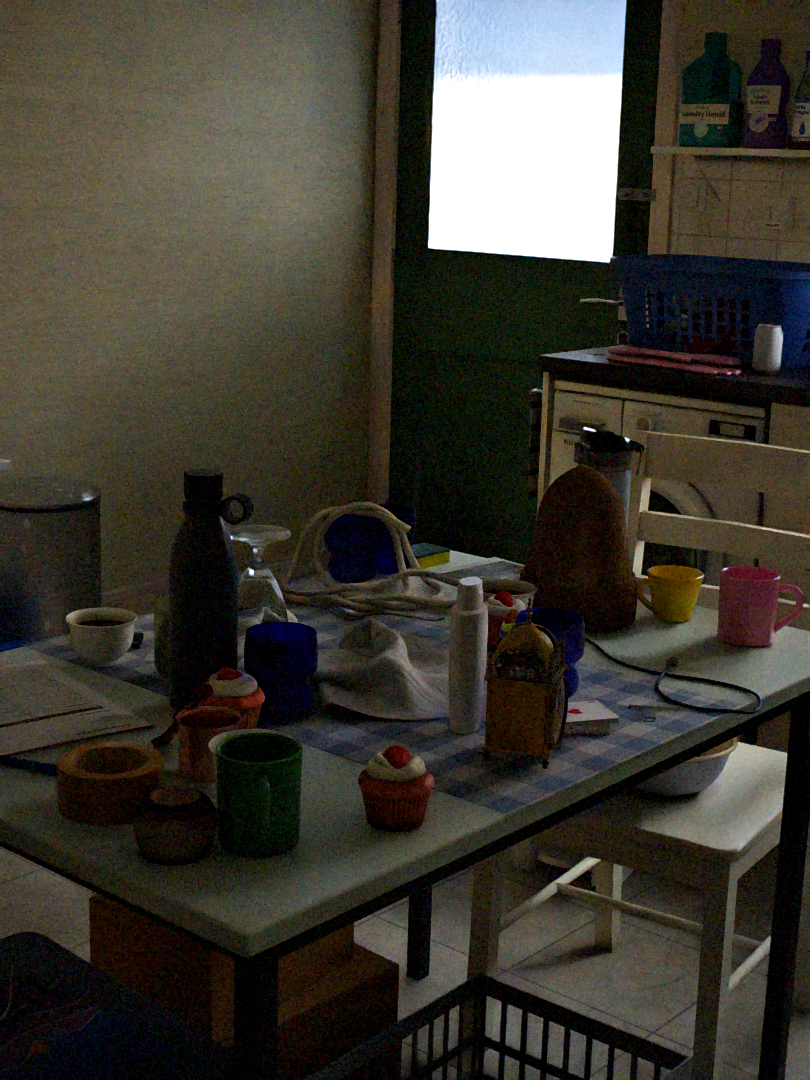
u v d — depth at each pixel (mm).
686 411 3884
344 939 2299
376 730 1880
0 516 4054
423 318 5118
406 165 5067
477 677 1860
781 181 4249
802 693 2127
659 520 2763
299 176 4908
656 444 2756
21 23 4083
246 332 4852
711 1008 2364
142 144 4438
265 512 5043
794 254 4258
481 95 4858
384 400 5262
